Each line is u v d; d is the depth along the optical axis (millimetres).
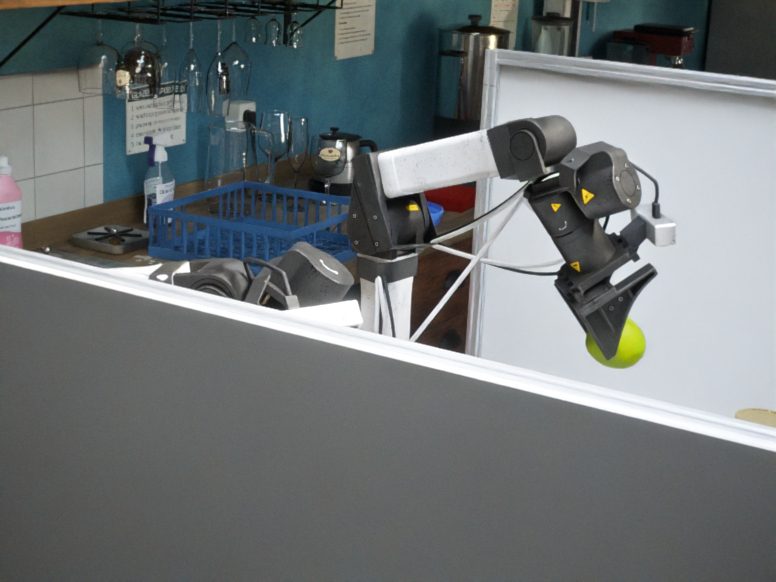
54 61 2796
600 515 634
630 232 1562
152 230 2800
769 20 6407
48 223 2846
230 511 757
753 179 1930
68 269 797
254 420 733
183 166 3235
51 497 833
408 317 1739
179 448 767
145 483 787
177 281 1336
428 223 1725
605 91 2018
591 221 1540
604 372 2119
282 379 717
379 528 704
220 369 738
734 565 604
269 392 723
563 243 1545
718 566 608
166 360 757
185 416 759
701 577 614
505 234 2158
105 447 798
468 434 663
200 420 754
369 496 703
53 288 792
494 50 2078
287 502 733
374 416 691
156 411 770
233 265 1370
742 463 592
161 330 754
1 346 827
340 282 1320
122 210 3046
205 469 760
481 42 3928
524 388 642
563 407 632
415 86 4156
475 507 670
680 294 2025
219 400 743
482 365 672
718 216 1969
